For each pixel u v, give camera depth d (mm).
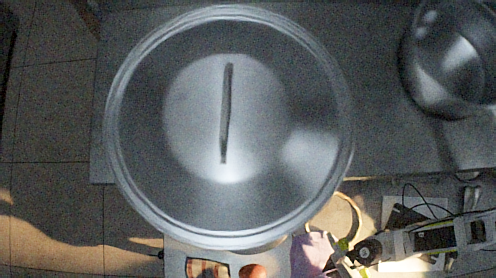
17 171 2073
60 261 1959
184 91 544
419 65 477
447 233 831
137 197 533
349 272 953
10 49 2253
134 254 1969
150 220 524
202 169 521
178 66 557
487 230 741
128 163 547
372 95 568
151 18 602
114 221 2008
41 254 1967
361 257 916
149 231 1996
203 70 551
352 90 570
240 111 535
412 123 558
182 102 541
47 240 1985
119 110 566
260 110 537
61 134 2118
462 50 580
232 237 521
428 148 549
